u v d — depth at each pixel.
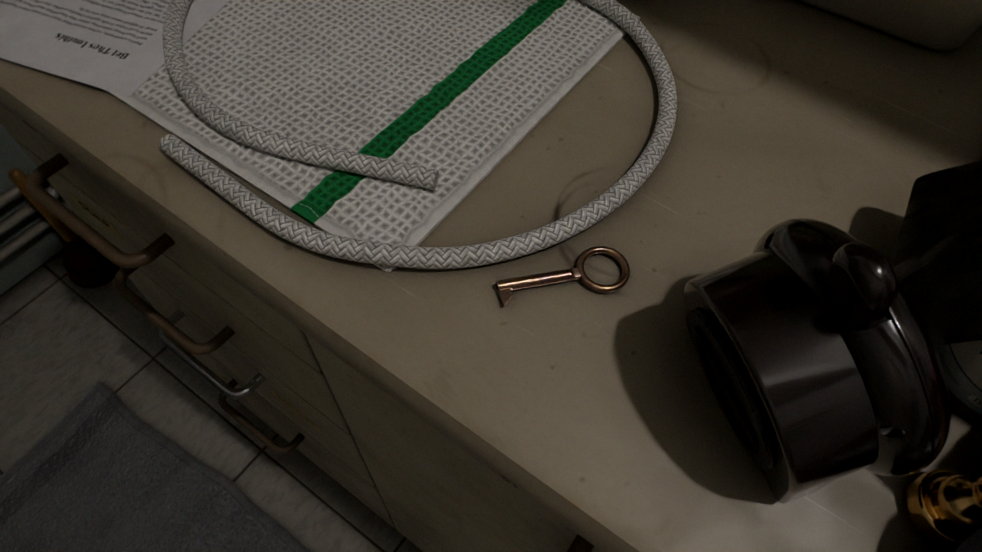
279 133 0.334
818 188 0.337
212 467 1.094
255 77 0.357
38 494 1.045
